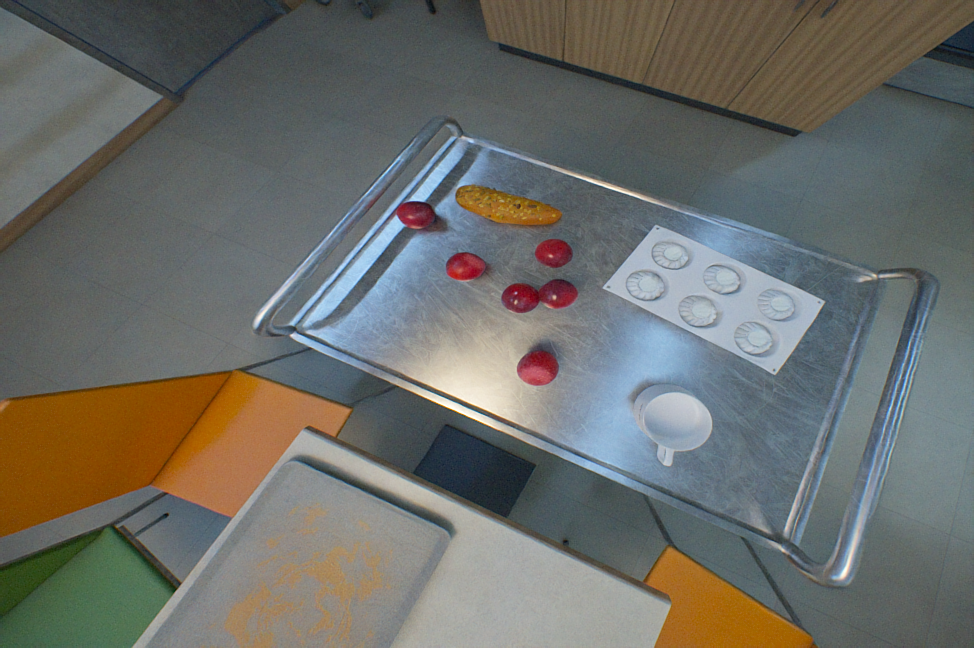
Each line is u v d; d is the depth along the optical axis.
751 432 0.492
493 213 0.564
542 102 1.765
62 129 1.482
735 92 1.495
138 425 0.766
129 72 1.557
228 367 1.361
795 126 1.553
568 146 1.680
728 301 0.495
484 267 0.536
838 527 1.182
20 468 0.620
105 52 1.497
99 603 0.772
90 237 1.542
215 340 1.395
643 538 1.176
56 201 1.581
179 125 1.734
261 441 0.874
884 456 0.403
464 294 0.558
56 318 1.427
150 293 1.459
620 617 0.548
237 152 1.680
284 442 0.873
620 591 0.559
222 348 1.385
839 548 0.383
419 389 0.506
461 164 0.636
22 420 0.599
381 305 0.553
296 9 1.988
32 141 1.429
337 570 0.565
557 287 0.500
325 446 0.628
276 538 0.579
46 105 1.409
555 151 1.671
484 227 0.596
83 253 1.518
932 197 1.580
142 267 1.496
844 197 1.583
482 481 1.217
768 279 0.505
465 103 1.766
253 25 1.905
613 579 0.564
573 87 1.795
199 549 1.173
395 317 0.547
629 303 0.552
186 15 1.653
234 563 0.569
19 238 1.543
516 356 0.527
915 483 1.222
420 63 1.853
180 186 1.622
